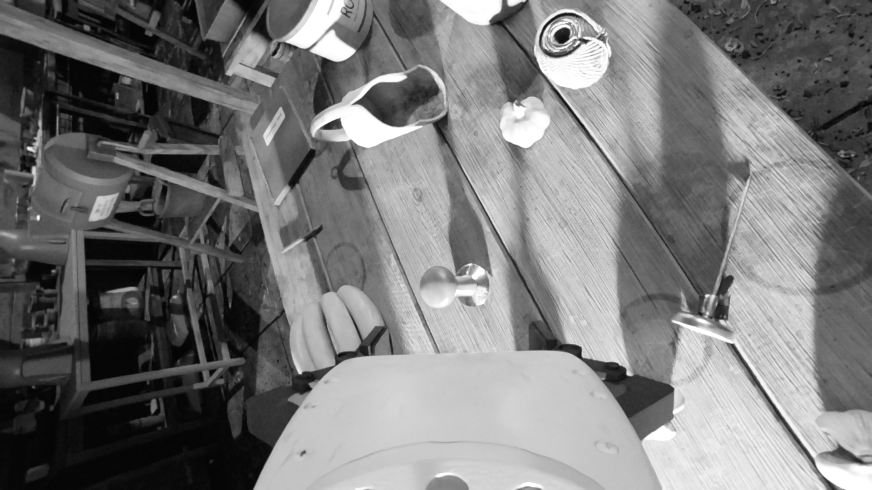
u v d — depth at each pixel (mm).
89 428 2455
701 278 340
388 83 545
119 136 3893
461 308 490
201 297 2763
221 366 2141
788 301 300
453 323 495
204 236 2800
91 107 3830
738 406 314
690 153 352
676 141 360
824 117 851
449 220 511
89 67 4001
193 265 2894
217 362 2131
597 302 395
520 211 453
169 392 2137
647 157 376
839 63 842
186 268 2677
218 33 1330
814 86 865
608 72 403
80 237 1965
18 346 2435
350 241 620
